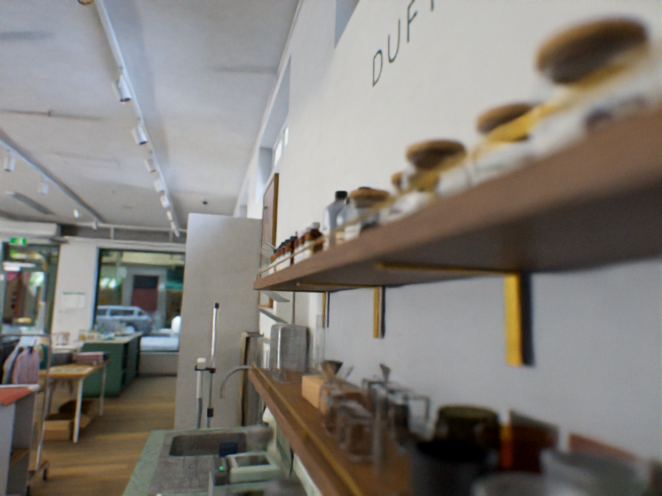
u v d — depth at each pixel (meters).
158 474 1.774
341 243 0.581
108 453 4.826
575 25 0.335
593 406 0.480
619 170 0.189
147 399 7.561
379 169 1.142
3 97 3.769
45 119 4.205
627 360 0.445
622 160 0.188
